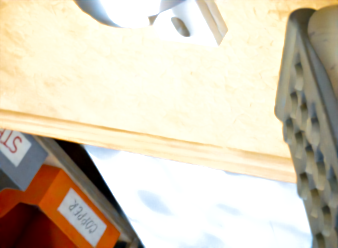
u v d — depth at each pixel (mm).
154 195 732
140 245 3238
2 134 2395
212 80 200
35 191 2571
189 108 216
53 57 229
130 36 201
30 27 222
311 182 94
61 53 225
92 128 257
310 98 93
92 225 2714
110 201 2998
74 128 263
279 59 179
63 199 2605
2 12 222
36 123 274
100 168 741
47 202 2556
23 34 227
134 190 745
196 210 714
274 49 177
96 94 235
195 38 153
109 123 247
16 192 2607
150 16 134
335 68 92
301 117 95
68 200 2620
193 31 151
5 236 2979
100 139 260
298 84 96
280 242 685
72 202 2634
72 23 209
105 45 210
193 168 649
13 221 2998
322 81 91
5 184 2536
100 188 2939
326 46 94
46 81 244
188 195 696
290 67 102
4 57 244
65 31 214
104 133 255
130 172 716
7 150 2415
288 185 597
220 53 188
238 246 736
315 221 93
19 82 254
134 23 136
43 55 231
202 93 207
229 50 186
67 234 2634
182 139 233
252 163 225
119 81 222
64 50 223
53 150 2526
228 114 209
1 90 265
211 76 198
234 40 182
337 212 85
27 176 2484
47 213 2560
